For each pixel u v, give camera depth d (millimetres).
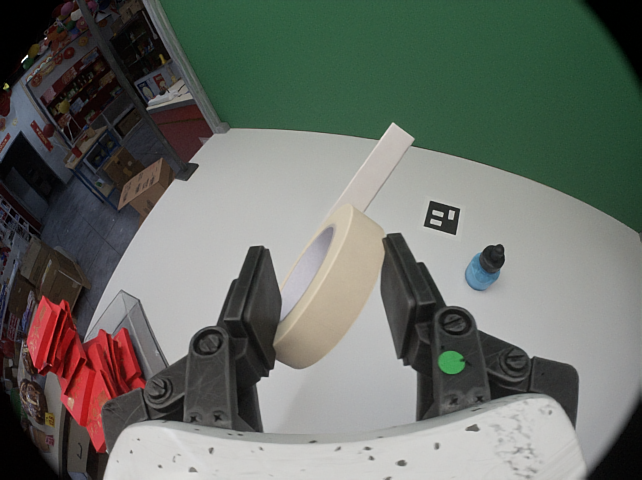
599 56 115
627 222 272
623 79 100
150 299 453
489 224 386
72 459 328
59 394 416
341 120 542
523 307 302
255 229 484
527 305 302
